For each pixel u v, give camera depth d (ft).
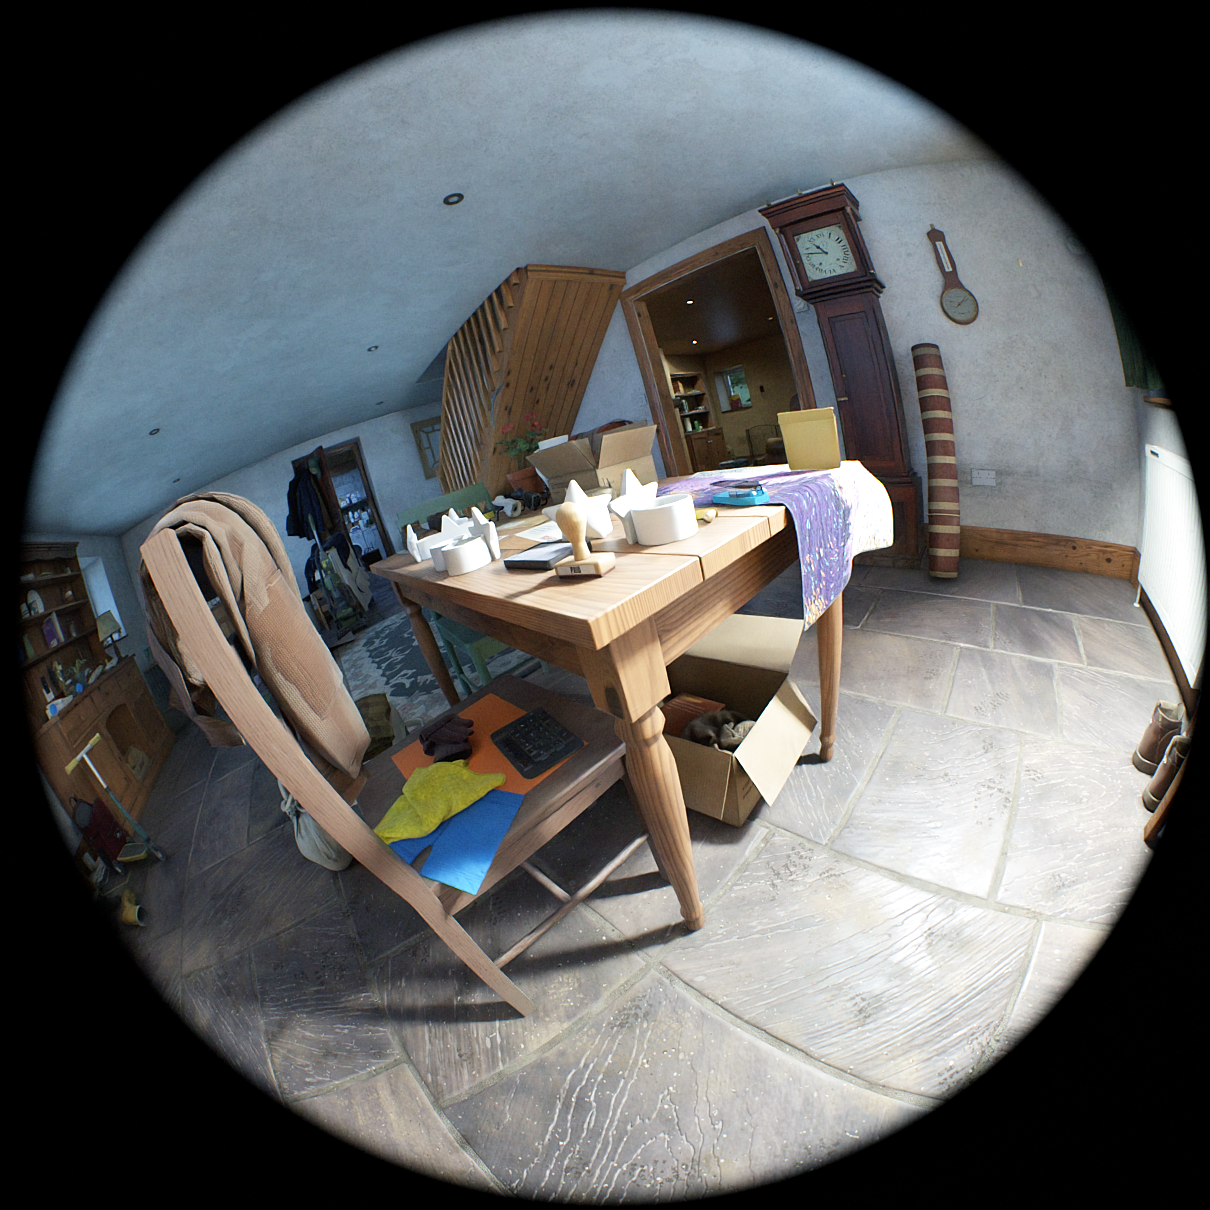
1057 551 4.205
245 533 1.181
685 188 4.599
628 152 3.441
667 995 1.800
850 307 4.917
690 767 2.853
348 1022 1.563
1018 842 1.657
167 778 5.175
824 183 4.085
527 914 2.587
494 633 2.200
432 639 4.288
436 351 10.288
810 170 3.730
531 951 2.270
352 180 2.392
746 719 3.408
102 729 3.679
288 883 2.915
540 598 1.325
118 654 5.572
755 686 3.588
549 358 9.328
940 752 2.778
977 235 2.819
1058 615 3.428
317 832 2.914
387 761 2.322
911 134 1.903
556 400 10.837
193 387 4.599
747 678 3.612
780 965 1.780
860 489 2.301
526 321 7.903
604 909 2.535
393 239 4.128
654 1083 1.228
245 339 4.470
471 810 1.796
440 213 3.943
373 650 9.283
